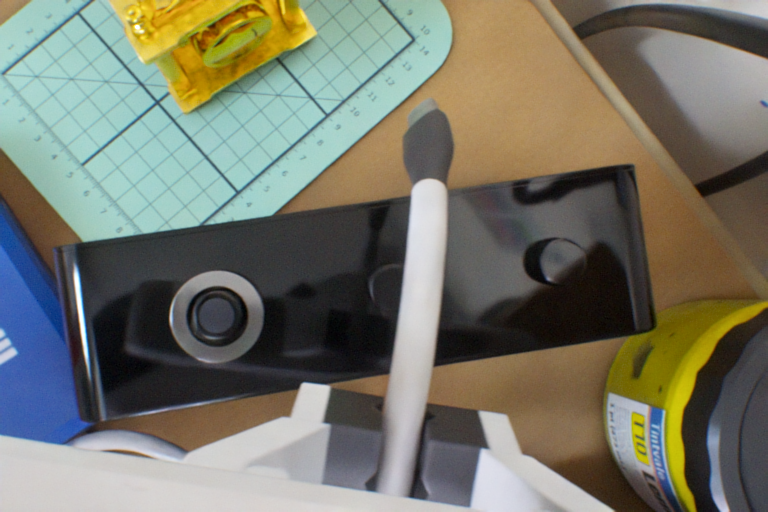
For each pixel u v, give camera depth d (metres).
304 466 0.102
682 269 0.302
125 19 0.209
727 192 0.365
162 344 0.201
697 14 0.163
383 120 0.298
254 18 0.245
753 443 0.210
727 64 0.302
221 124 0.291
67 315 0.201
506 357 0.295
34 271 0.259
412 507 0.071
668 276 0.301
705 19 0.158
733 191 0.360
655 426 0.243
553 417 0.294
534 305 0.208
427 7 0.299
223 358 0.197
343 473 0.108
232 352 0.197
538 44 0.304
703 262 0.302
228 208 0.289
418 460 0.121
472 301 0.207
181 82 0.267
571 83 0.304
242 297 0.197
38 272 0.260
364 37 0.297
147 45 0.223
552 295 0.208
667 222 0.303
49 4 0.290
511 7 0.304
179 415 0.285
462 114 0.300
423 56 0.298
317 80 0.295
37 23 0.289
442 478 0.107
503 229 0.207
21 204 0.287
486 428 0.113
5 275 0.254
